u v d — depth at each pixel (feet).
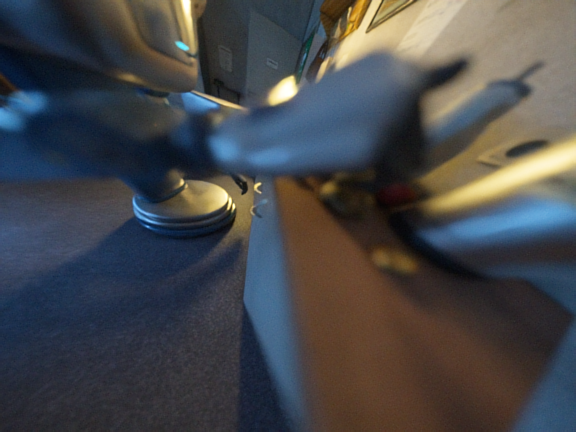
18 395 1.175
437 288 0.435
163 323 1.754
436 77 0.302
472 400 0.238
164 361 1.534
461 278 0.520
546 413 0.623
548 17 0.756
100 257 2.077
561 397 0.600
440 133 0.593
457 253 0.471
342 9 2.888
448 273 0.519
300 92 0.239
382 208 0.850
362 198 0.610
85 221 2.402
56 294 1.668
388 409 0.199
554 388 0.615
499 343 0.347
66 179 0.434
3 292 1.560
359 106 0.186
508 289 0.564
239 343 1.825
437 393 0.231
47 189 2.634
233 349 1.766
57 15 0.622
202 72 6.679
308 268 0.344
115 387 1.333
